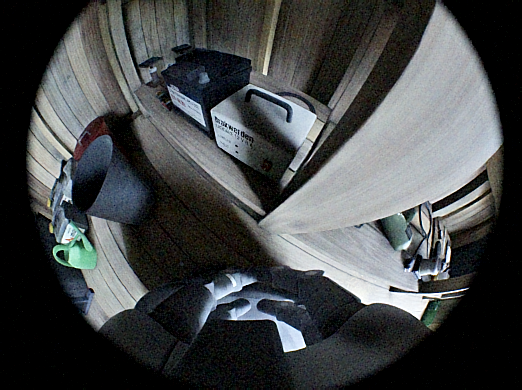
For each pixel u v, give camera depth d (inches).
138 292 8.66
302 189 4.53
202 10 17.99
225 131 10.94
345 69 17.64
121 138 21.90
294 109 11.21
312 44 17.54
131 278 9.60
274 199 12.56
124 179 10.40
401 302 9.45
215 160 13.63
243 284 3.80
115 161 9.04
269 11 14.36
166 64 25.33
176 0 11.80
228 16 19.00
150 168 20.27
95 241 9.32
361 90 2.99
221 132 11.45
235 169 13.48
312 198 4.55
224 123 10.14
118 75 14.19
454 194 8.80
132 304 6.42
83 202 6.00
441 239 10.56
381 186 2.37
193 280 2.63
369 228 12.01
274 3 12.66
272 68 25.90
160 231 15.69
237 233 18.07
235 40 24.05
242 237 17.88
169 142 23.67
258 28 19.51
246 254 16.71
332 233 11.49
